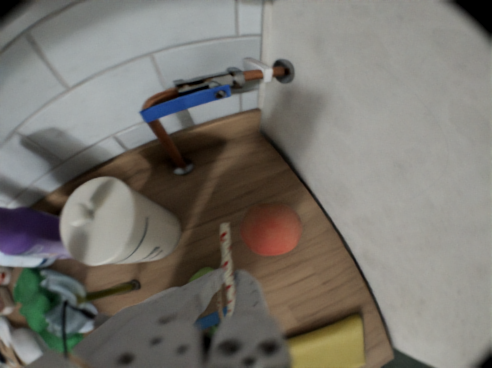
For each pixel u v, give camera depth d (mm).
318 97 157
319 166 231
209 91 141
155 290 219
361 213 189
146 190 285
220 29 120
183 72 166
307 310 200
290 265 230
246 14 104
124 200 141
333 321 188
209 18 101
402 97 77
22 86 67
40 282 180
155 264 235
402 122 90
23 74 56
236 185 283
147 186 288
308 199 269
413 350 94
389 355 132
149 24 87
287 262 232
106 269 230
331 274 220
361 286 207
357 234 212
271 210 188
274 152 306
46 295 159
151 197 279
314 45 108
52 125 136
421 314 103
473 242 54
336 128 163
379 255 177
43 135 138
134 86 156
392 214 140
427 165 86
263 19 114
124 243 126
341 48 89
